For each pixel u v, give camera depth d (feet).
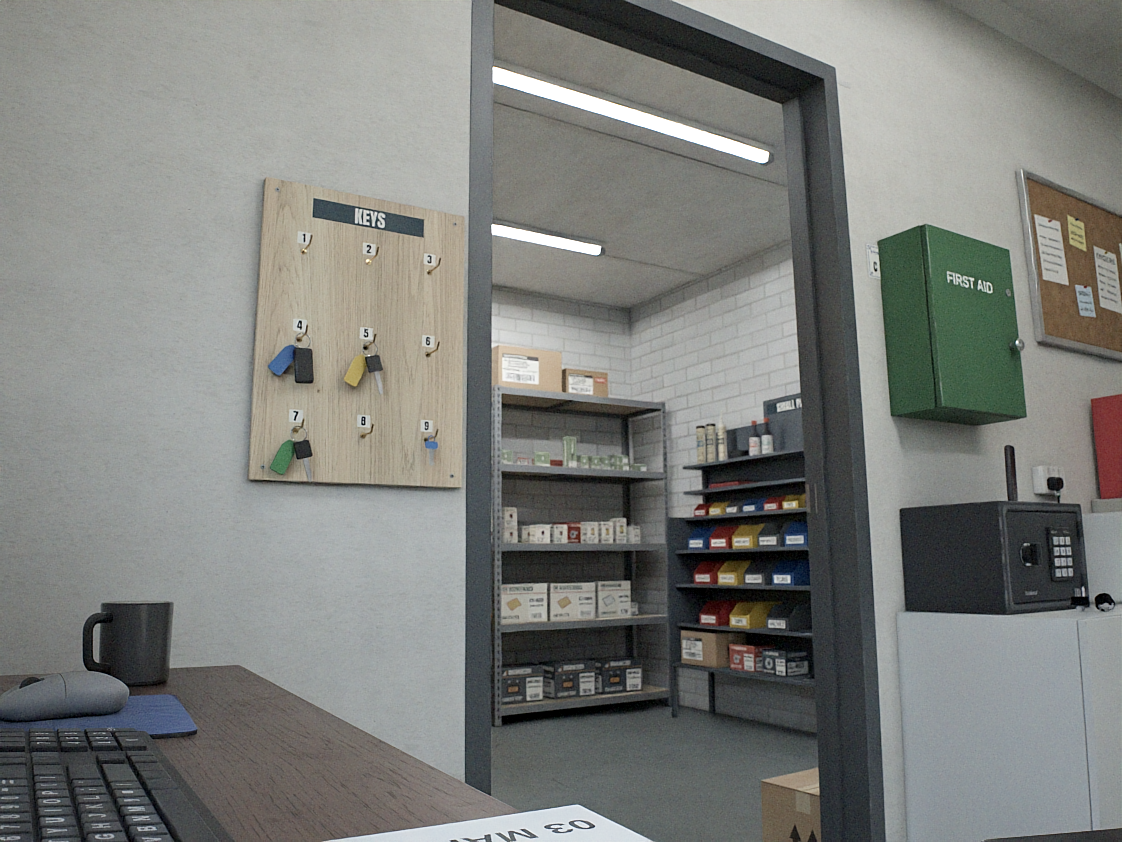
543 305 18.593
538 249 15.951
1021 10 8.872
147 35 4.463
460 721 4.797
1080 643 5.477
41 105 4.150
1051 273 8.625
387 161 5.076
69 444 4.010
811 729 14.191
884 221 7.401
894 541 6.857
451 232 5.162
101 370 4.128
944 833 6.187
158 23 4.501
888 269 7.174
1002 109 8.723
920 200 7.722
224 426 4.388
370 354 4.790
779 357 15.531
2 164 4.025
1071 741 5.460
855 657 6.543
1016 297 8.306
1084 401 8.691
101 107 4.295
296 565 4.470
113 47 4.365
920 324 6.862
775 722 14.902
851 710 6.531
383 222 4.944
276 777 1.852
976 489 7.515
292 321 4.592
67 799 1.408
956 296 6.946
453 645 4.844
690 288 17.901
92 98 4.278
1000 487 7.707
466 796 1.705
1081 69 9.746
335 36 5.020
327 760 2.019
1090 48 9.524
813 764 11.916
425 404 4.914
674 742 13.589
